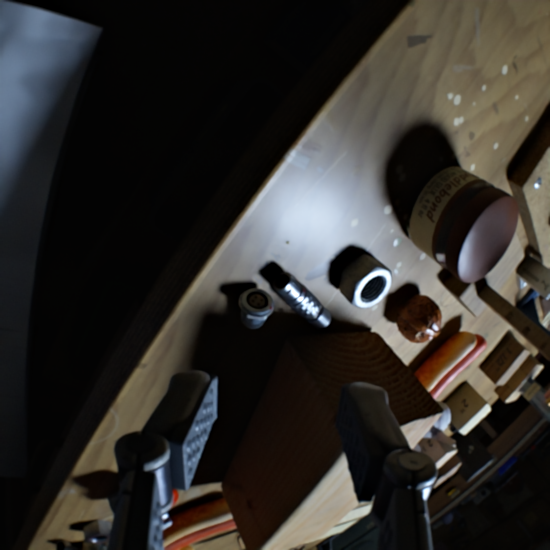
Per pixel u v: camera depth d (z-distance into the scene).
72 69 0.212
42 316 0.995
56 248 0.908
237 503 0.297
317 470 0.203
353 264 0.229
